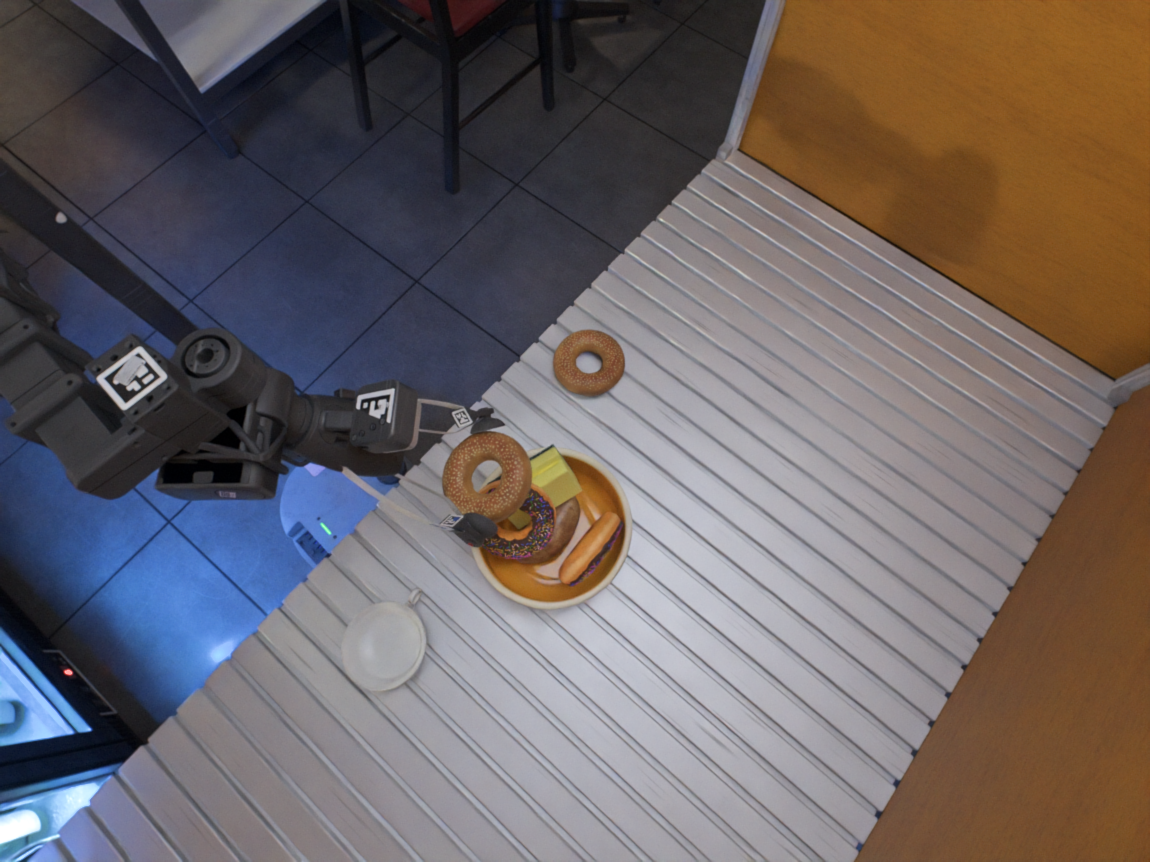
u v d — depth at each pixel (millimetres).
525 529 721
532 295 1763
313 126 1979
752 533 799
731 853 676
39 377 367
